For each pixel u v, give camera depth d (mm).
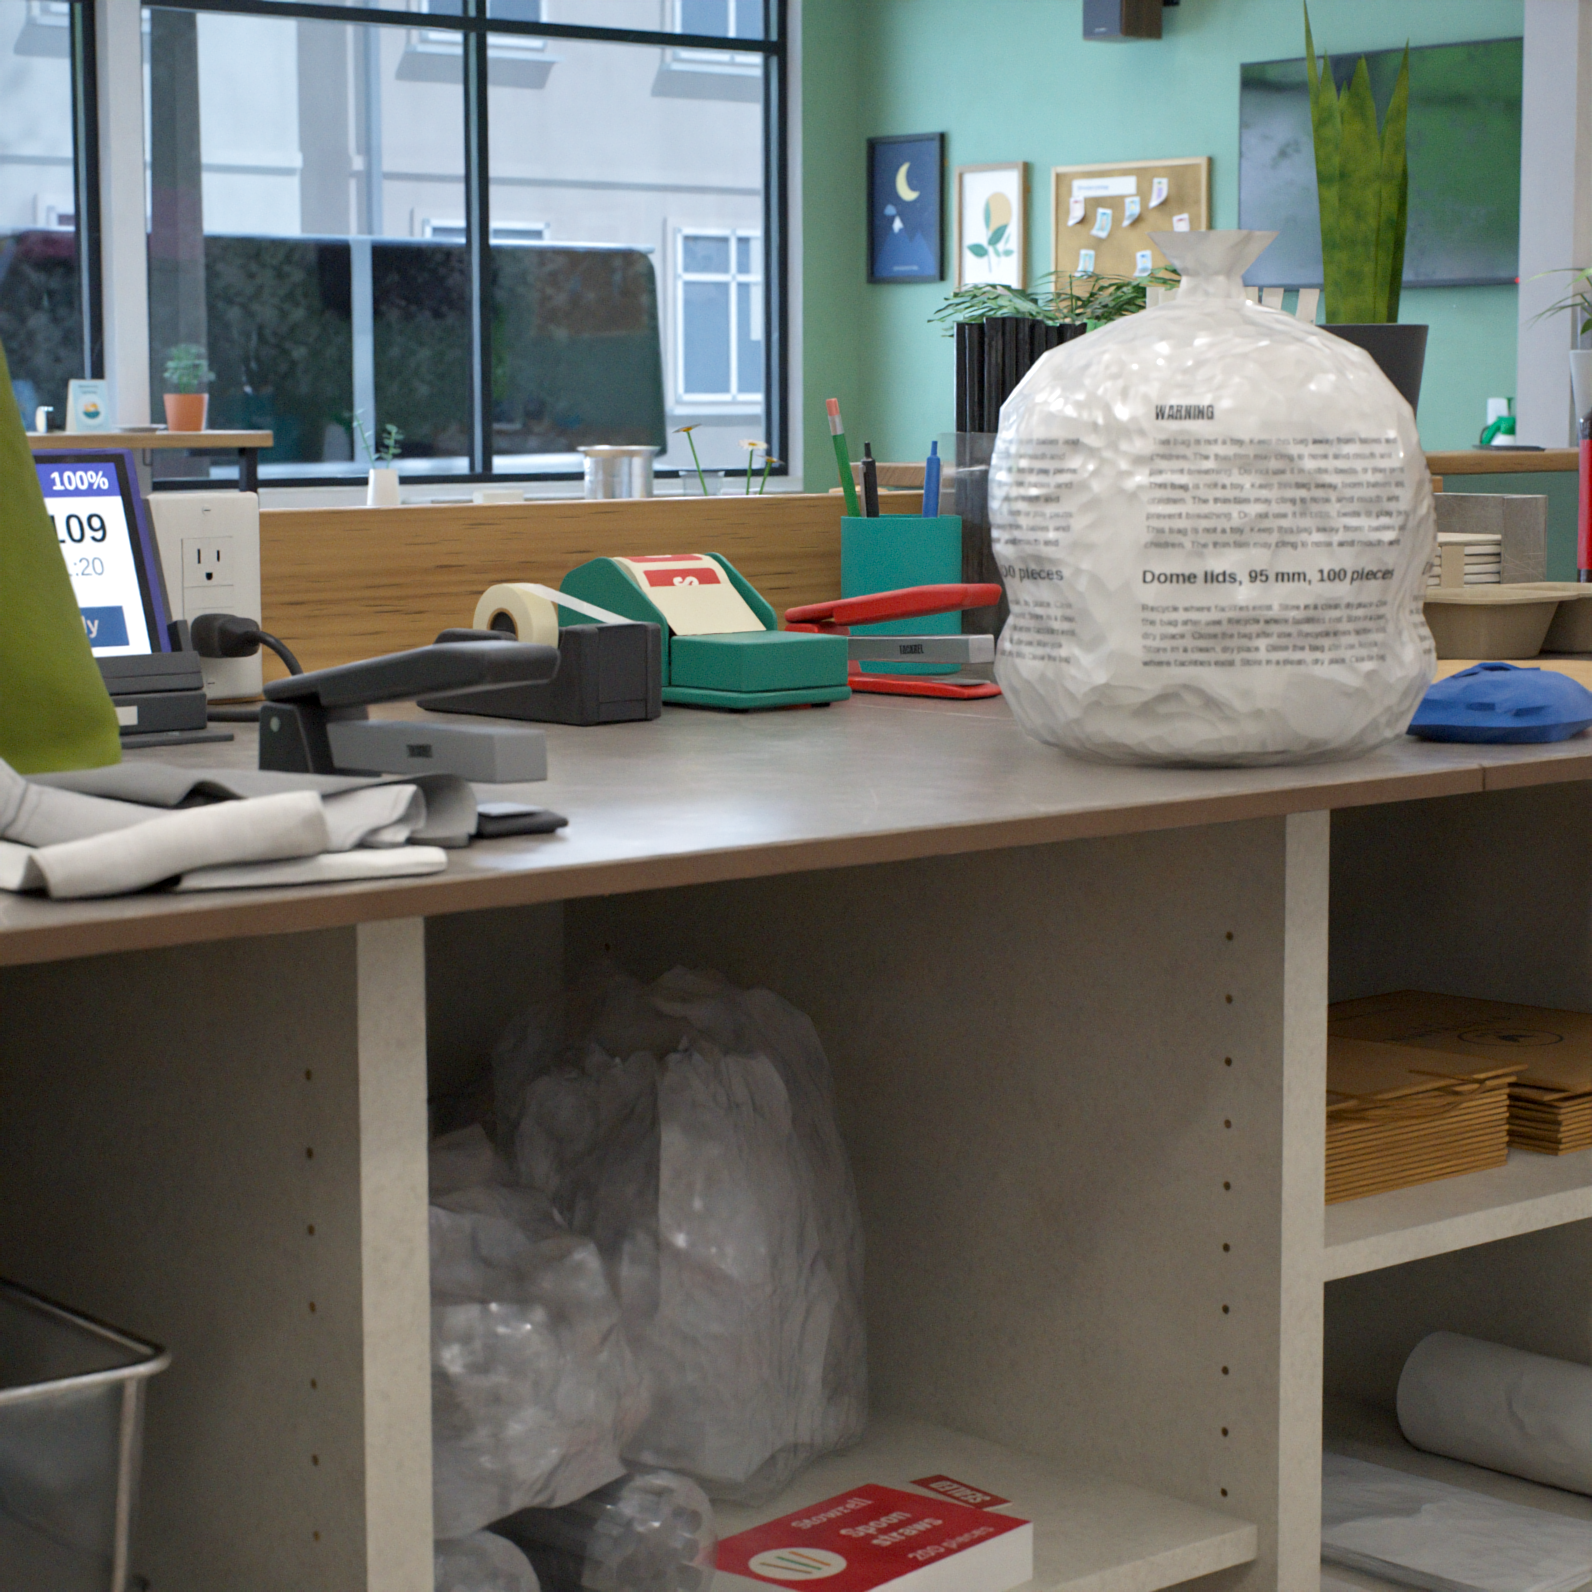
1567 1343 2366
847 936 2042
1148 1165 1876
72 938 1226
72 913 1239
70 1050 1609
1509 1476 2333
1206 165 10507
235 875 1293
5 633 1491
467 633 1985
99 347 9994
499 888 1342
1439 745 1805
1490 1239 1941
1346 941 2483
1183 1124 1855
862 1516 1759
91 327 9973
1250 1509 1840
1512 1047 2191
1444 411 9940
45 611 1504
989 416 2335
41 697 1494
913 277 11471
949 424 11434
